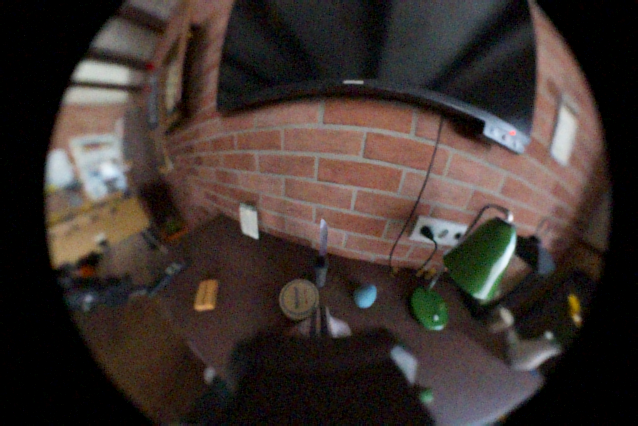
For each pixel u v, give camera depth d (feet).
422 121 0.710
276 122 1.016
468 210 0.823
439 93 0.446
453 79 0.373
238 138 1.200
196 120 1.290
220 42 0.681
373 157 0.931
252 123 1.081
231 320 0.562
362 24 0.368
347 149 0.961
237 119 1.103
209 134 1.307
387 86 0.528
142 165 2.035
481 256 0.389
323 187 1.155
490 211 0.727
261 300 0.790
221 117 1.154
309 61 0.555
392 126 0.800
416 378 0.279
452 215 0.892
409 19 0.273
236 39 0.512
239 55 0.588
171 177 2.609
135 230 1.194
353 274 1.181
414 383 0.254
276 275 1.059
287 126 1.017
